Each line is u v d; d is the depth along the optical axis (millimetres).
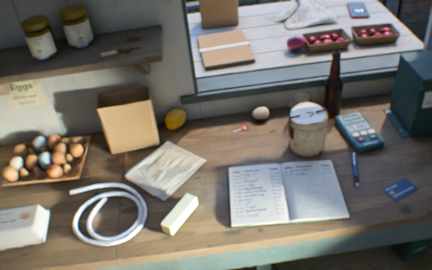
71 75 1325
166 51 1304
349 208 1103
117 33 1229
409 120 1277
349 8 1790
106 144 1413
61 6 1182
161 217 1145
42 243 1112
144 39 1178
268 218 1091
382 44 1547
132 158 1345
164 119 1467
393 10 3357
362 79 1421
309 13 1739
